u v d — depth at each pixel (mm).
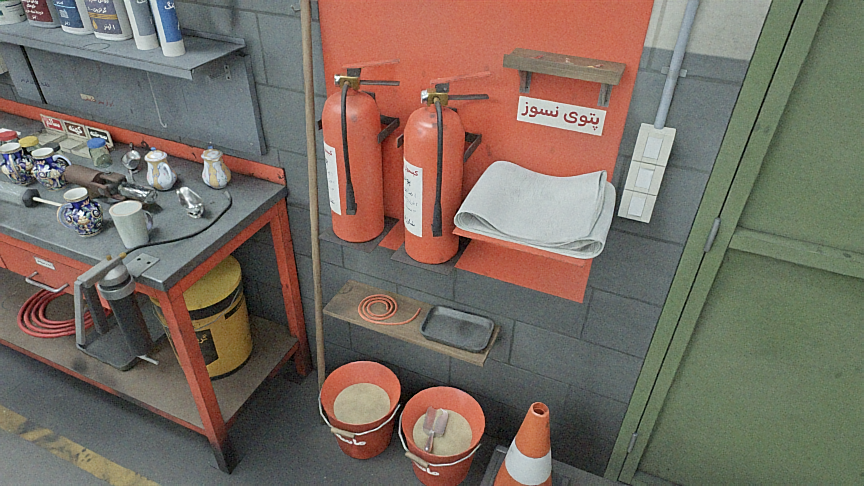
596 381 1713
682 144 1229
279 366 2064
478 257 1630
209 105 1697
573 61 1183
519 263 1582
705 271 1375
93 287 1317
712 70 1127
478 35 1276
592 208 1219
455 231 1247
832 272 1291
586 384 1737
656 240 1378
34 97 2026
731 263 1377
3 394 2180
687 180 1267
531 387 1844
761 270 1356
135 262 1446
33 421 2084
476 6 1243
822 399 1480
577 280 1533
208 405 1717
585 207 1237
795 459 1623
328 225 1816
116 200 1691
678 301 1448
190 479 1912
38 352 2067
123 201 1640
